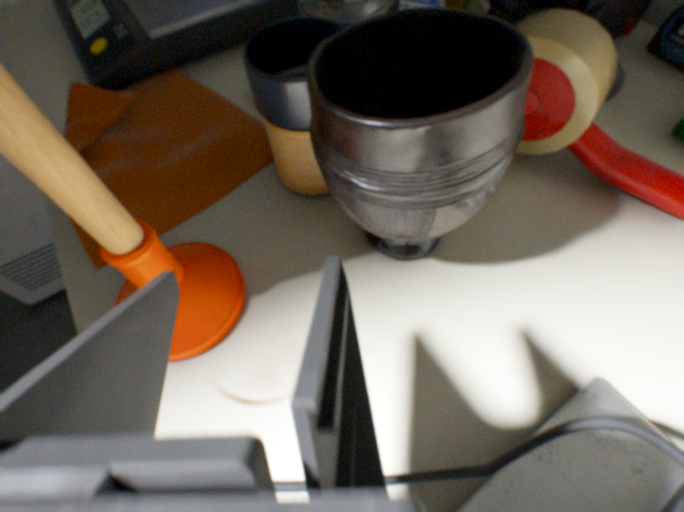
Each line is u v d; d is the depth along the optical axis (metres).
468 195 0.199
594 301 0.283
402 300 0.290
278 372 0.265
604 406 0.234
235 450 0.064
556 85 0.286
